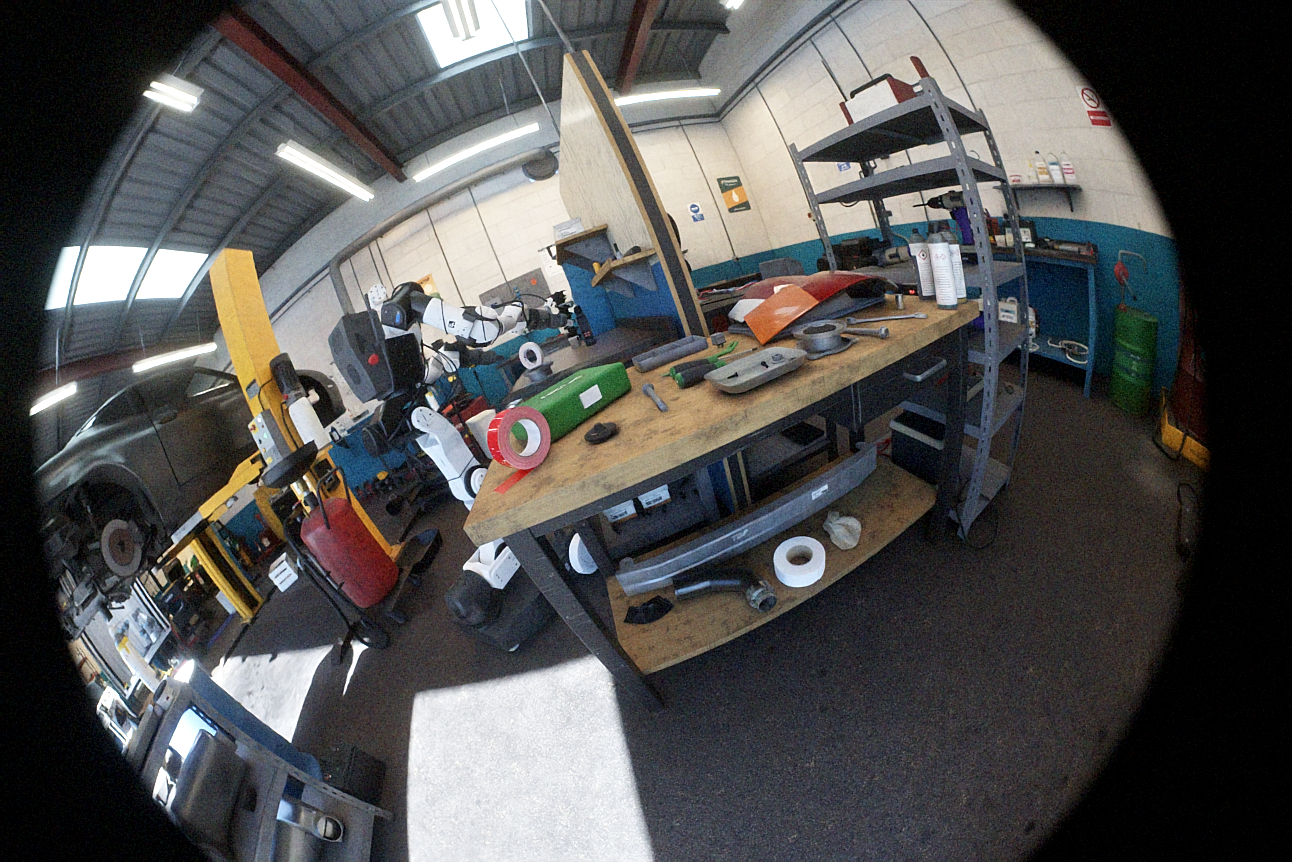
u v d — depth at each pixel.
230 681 1.032
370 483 4.501
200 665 0.951
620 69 2.621
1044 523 0.541
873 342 0.500
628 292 1.394
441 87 2.026
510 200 3.561
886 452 1.240
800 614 0.912
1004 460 0.879
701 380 0.632
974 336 0.629
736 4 0.949
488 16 1.233
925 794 0.233
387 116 2.028
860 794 0.340
